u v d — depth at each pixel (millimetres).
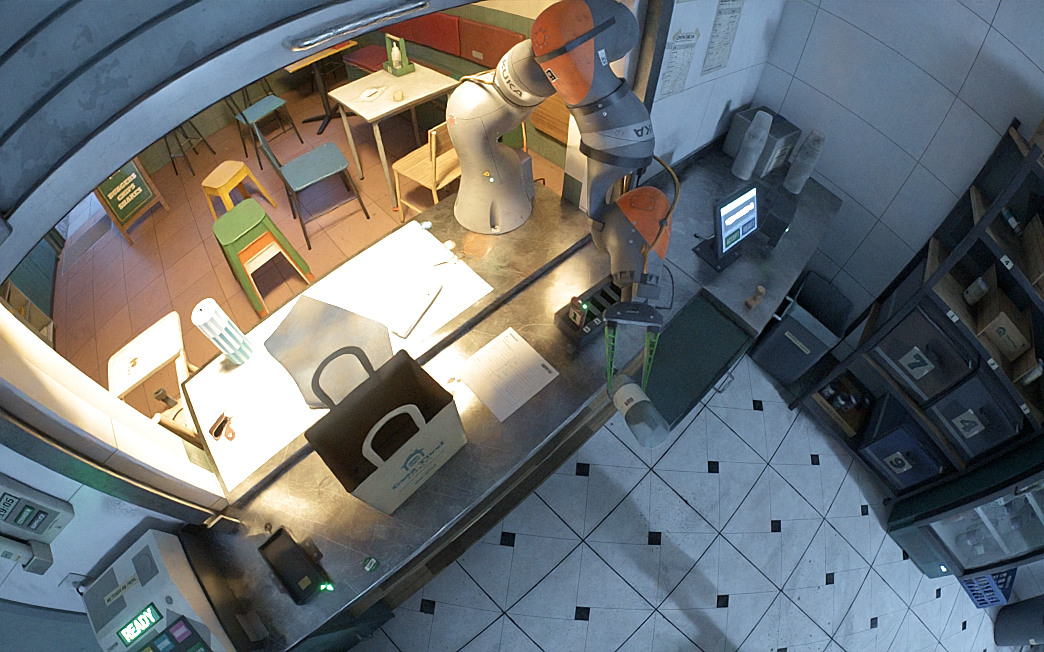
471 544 1555
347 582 772
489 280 1135
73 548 478
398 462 712
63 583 467
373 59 3102
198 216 2742
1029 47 359
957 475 1161
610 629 1464
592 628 1468
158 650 500
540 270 1168
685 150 1391
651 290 699
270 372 985
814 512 1670
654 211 746
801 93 1330
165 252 2550
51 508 383
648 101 877
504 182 1107
